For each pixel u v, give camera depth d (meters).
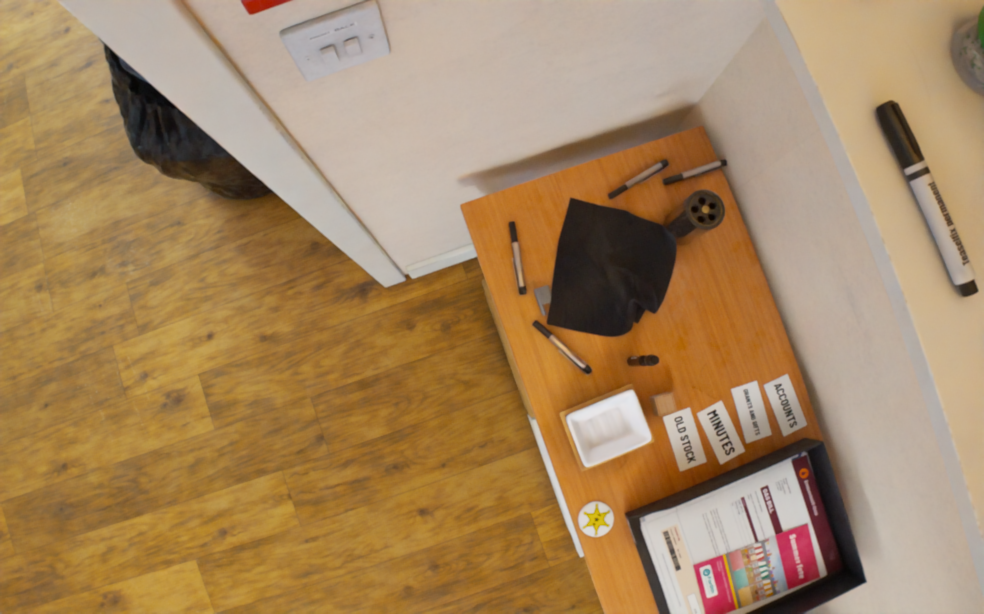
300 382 1.701
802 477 0.972
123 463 1.663
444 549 1.652
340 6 0.491
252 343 1.711
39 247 1.734
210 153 1.348
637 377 1.001
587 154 1.189
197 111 0.534
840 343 0.893
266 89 0.574
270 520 1.653
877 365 0.813
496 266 1.019
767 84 0.853
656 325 1.011
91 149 1.774
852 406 0.909
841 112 0.387
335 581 1.636
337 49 0.537
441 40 0.603
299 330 1.718
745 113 0.942
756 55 0.851
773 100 0.853
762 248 1.043
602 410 0.969
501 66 0.704
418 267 1.624
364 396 1.699
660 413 0.962
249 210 1.757
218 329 1.714
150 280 1.728
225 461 1.670
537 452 1.688
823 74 0.390
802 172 0.847
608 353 1.005
